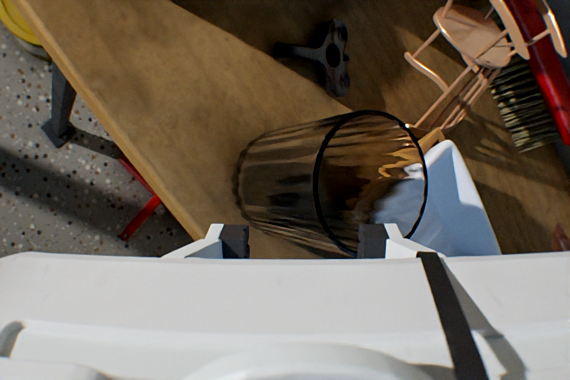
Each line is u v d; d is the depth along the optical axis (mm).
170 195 256
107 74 237
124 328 98
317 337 96
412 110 347
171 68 255
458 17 300
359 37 322
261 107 283
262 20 283
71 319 99
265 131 285
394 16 339
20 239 885
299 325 100
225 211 272
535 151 438
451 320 86
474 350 74
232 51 274
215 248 162
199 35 263
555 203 460
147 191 1027
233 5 273
